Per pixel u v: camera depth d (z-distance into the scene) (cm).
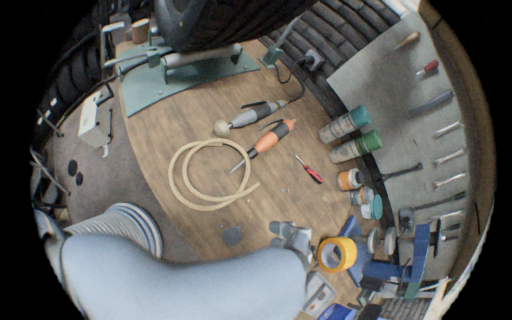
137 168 89.2
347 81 42.0
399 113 32.5
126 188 80.9
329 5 25.0
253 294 5.0
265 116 39.1
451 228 17.4
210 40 19.7
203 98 34.8
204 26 12.9
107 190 70.6
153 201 90.2
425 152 28.9
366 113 34.3
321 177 42.7
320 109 56.4
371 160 53.0
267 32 21.5
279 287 6.0
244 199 33.1
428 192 31.4
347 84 42.7
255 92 43.0
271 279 6.1
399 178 42.9
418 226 20.0
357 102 43.9
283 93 48.7
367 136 36.0
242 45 48.2
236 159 34.8
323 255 36.3
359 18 22.1
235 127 36.8
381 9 13.1
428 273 28.8
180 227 25.4
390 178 46.8
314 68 47.2
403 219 42.1
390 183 47.6
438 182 24.6
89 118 46.8
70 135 46.9
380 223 62.1
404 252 49.2
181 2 21.3
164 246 84.3
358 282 39.7
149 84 27.5
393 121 35.9
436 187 25.7
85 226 22.7
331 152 50.0
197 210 28.0
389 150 42.4
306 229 15.7
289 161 41.5
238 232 30.1
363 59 31.9
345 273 41.1
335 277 38.6
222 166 32.9
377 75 31.7
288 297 6.3
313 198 42.0
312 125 50.6
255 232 32.1
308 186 42.3
